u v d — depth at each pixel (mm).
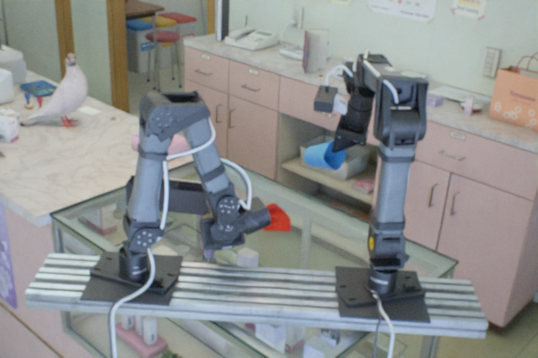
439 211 2815
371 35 3279
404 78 1264
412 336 2828
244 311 1385
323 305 1399
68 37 4832
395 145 1283
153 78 5929
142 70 6027
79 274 1466
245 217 1447
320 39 3145
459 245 2797
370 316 1361
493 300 2762
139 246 1384
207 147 1359
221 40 3610
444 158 2722
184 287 1438
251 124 3447
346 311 1373
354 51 3377
